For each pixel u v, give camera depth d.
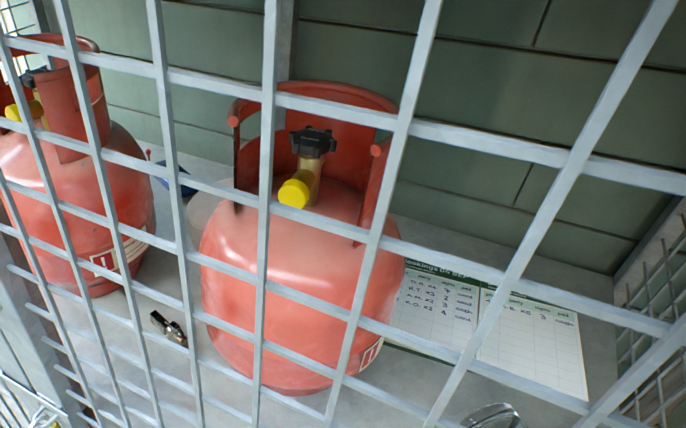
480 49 0.740
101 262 0.723
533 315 0.746
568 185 0.136
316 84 0.532
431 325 0.734
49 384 0.515
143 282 0.838
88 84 0.718
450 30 0.748
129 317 0.777
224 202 0.582
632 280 0.791
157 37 0.179
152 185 1.077
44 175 0.279
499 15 0.704
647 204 0.751
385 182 0.166
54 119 0.605
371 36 0.812
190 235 0.875
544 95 0.733
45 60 1.210
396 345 0.720
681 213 0.698
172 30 1.010
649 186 0.128
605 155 0.745
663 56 0.637
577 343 0.703
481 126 0.807
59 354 0.564
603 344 0.719
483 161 0.841
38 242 0.345
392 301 0.539
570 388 0.646
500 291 0.169
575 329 0.724
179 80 0.189
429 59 0.786
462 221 0.932
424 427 0.238
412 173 0.924
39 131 0.261
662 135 0.687
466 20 0.729
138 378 0.688
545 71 0.714
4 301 0.427
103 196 0.261
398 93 0.846
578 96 0.711
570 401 0.186
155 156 1.177
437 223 0.963
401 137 0.153
